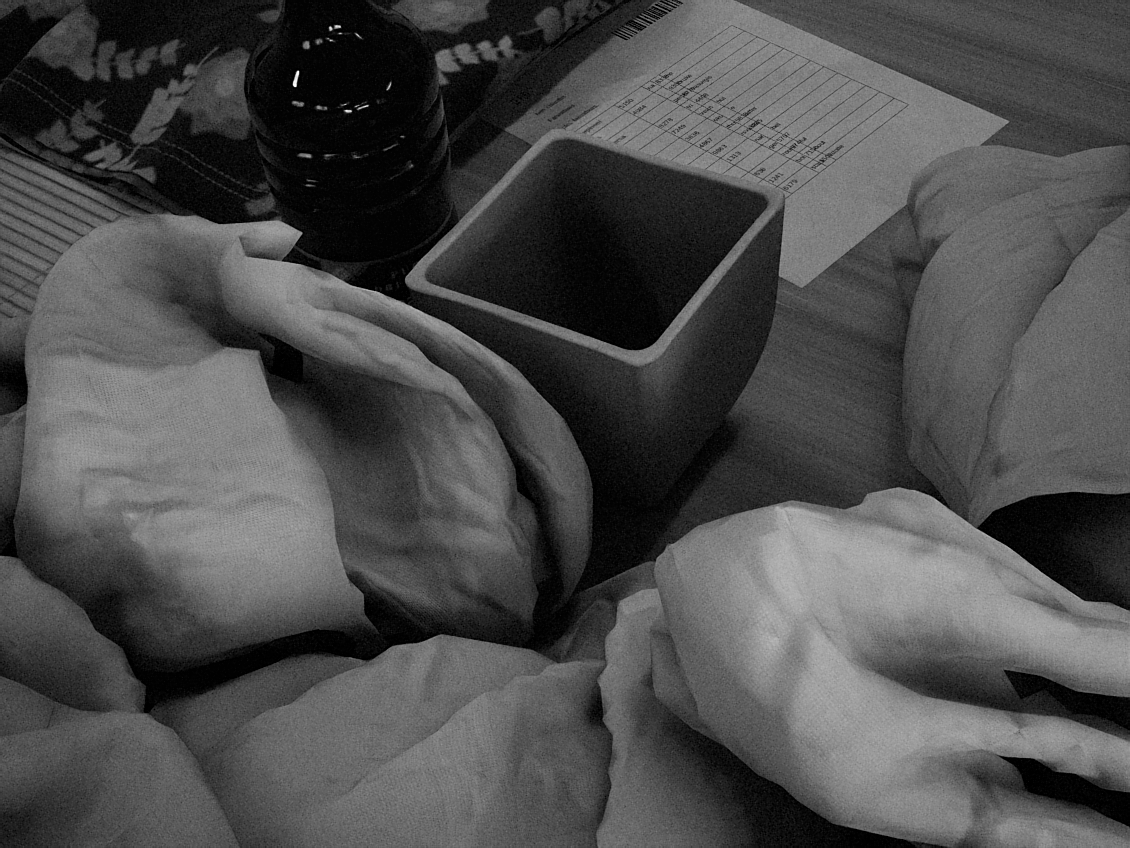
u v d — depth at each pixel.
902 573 0.426
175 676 0.608
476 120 0.815
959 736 0.409
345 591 0.504
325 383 0.573
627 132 0.801
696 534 0.431
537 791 0.457
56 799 0.438
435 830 0.443
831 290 0.721
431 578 0.538
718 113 0.807
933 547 0.433
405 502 0.547
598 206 0.665
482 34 0.799
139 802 0.436
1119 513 0.518
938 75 0.816
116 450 0.518
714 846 0.431
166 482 0.513
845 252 0.736
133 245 0.586
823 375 0.689
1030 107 0.796
